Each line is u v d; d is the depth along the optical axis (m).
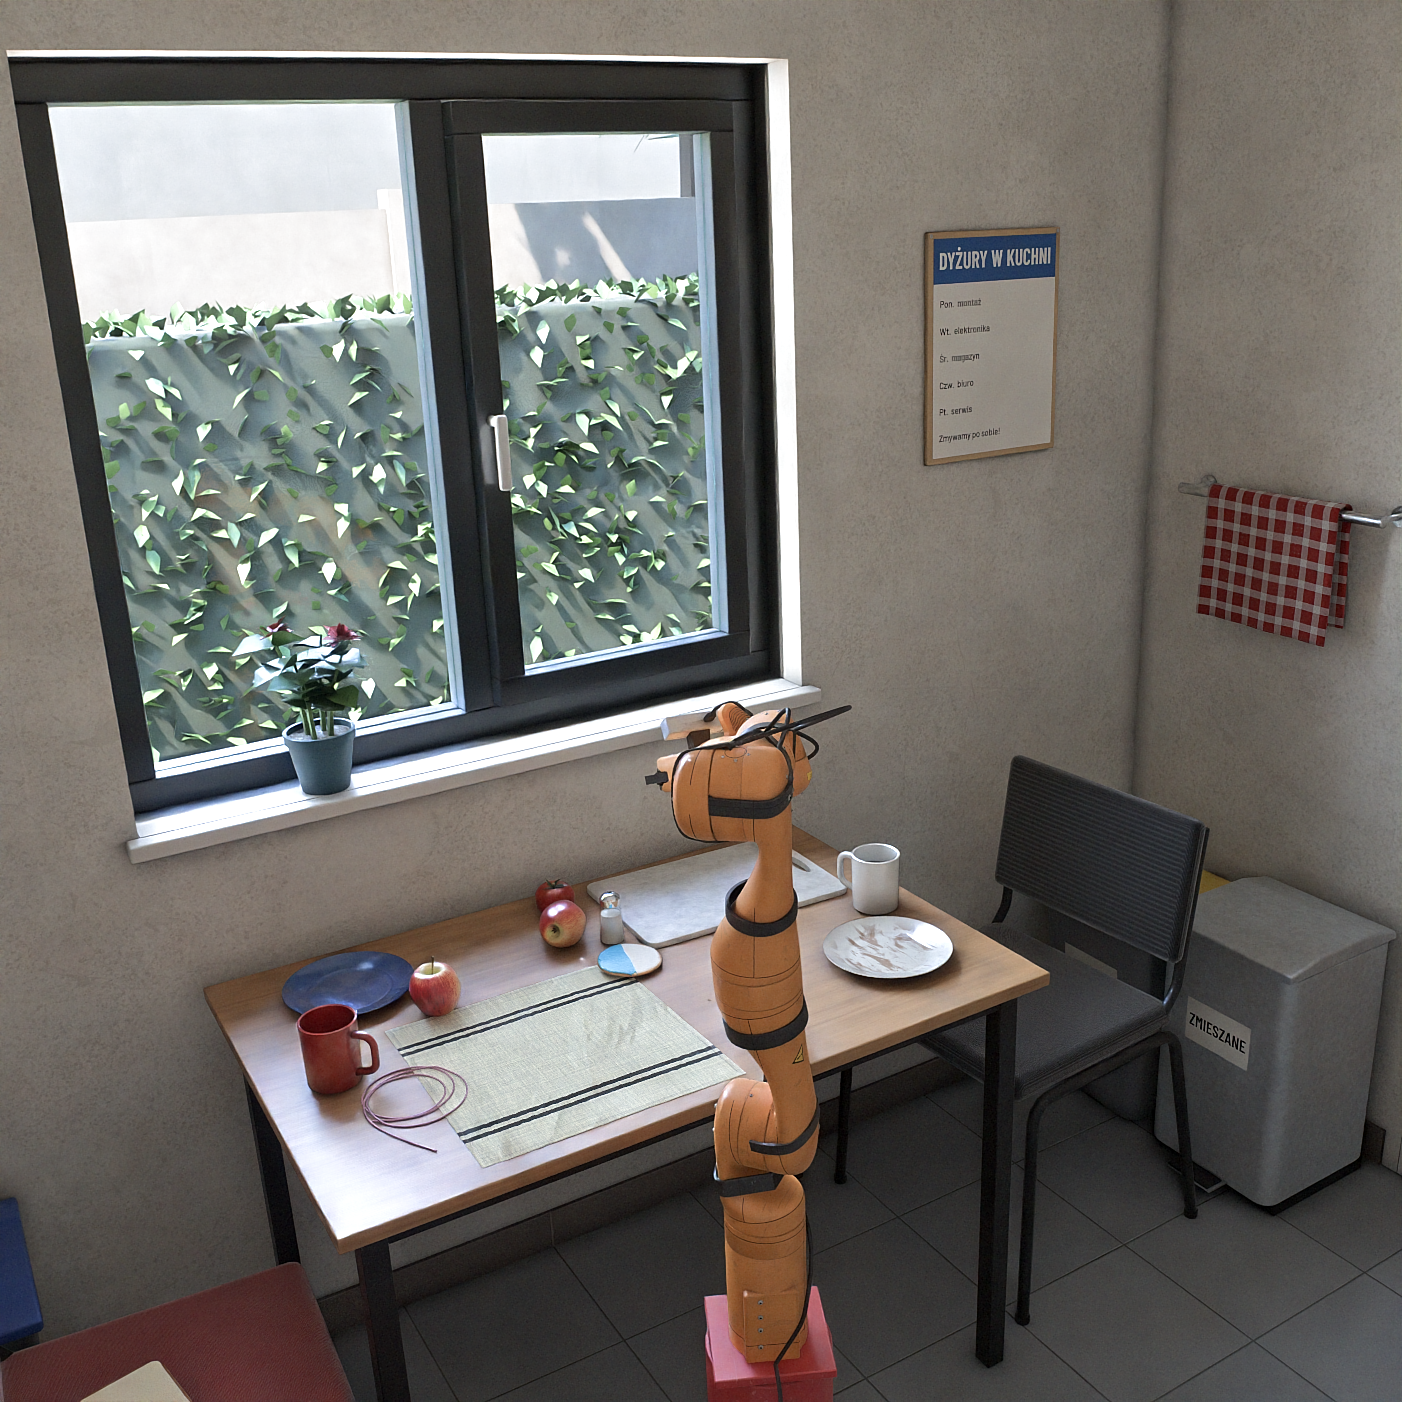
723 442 2.577
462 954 2.289
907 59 2.478
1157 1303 2.512
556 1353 2.464
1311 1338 2.412
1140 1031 2.529
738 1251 1.584
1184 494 2.962
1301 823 2.864
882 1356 2.426
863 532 2.686
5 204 1.842
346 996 2.165
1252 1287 2.537
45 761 2.043
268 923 2.279
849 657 2.744
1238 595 2.784
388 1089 1.932
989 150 2.614
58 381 1.928
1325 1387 2.308
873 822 2.882
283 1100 1.916
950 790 2.968
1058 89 2.660
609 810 2.554
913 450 2.698
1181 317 2.879
